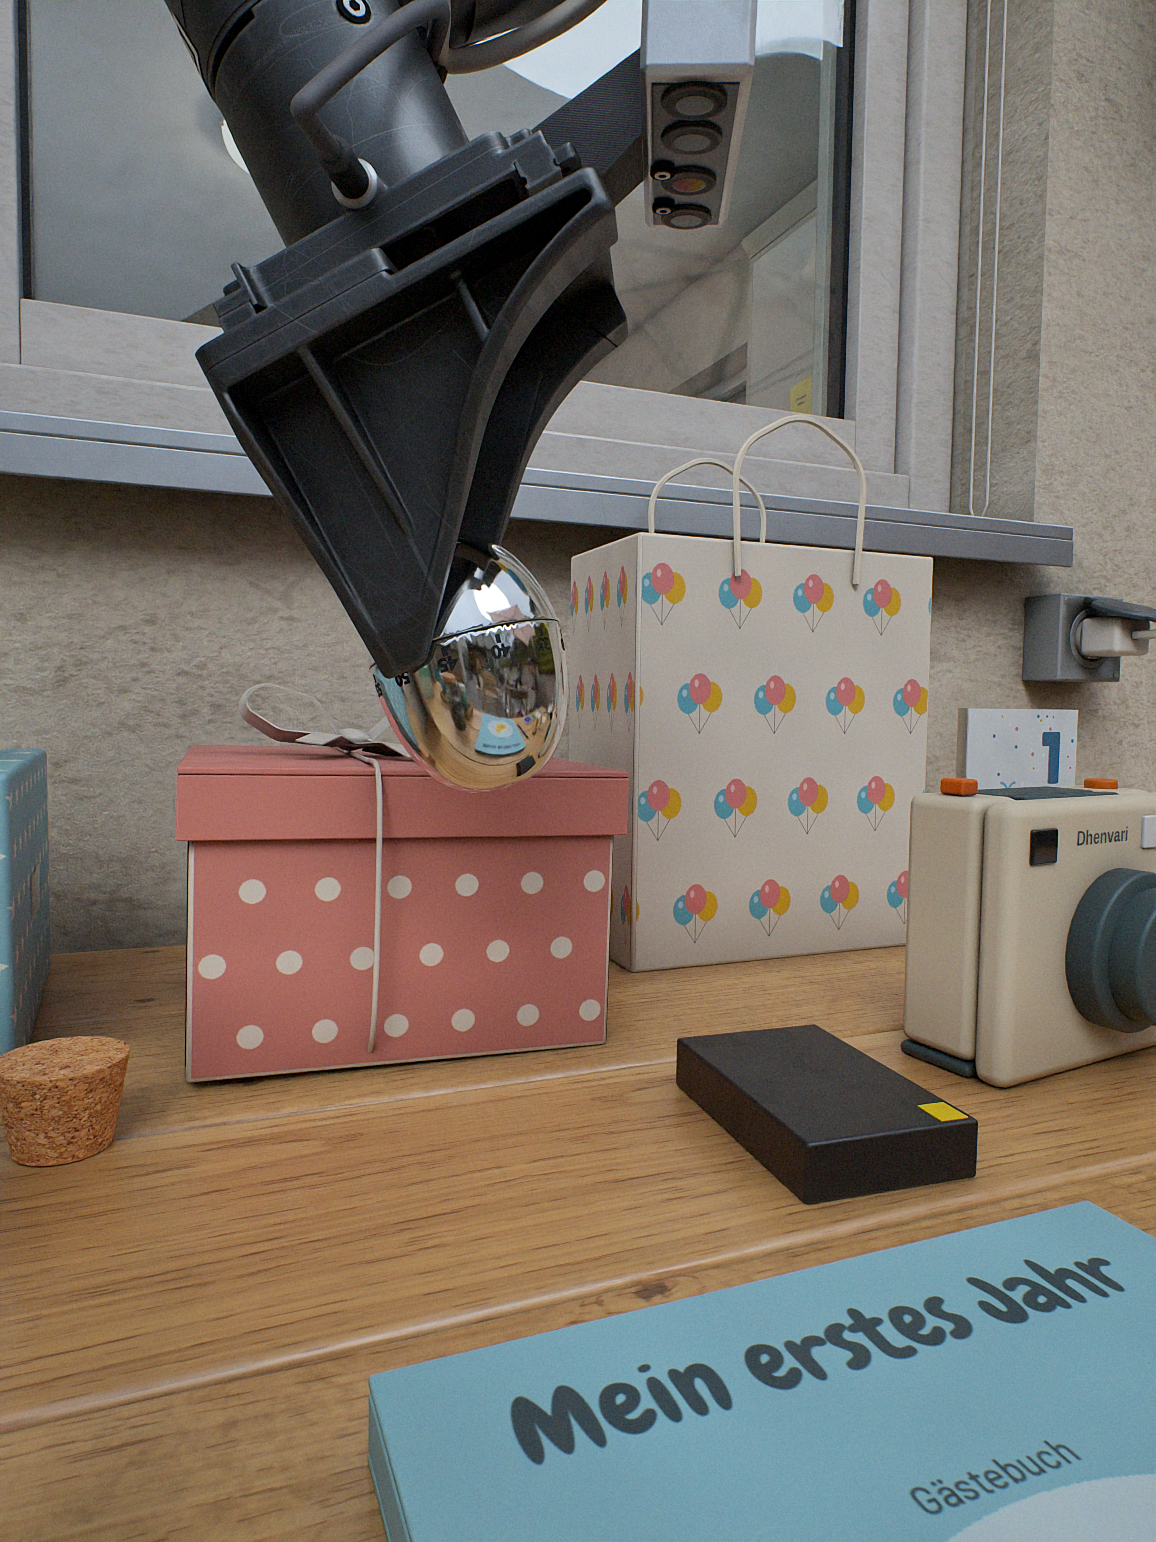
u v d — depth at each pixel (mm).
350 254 232
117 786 597
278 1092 366
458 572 258
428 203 228
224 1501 179
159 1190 292
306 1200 288
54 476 535
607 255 270
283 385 237
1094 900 386
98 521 585
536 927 408
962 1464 167
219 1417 200
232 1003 368
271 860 370
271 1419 200
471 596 256
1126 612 784
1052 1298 215
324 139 206
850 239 932
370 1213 281
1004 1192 300
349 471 241
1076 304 863
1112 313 879
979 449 917
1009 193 881
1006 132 883
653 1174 307
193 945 362
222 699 617
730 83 216
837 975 536
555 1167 310
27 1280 246
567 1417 177
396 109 238
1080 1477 165
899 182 929
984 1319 207
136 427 549
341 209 239
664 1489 161
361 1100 362
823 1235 275
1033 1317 208
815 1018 462
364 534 244
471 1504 158
